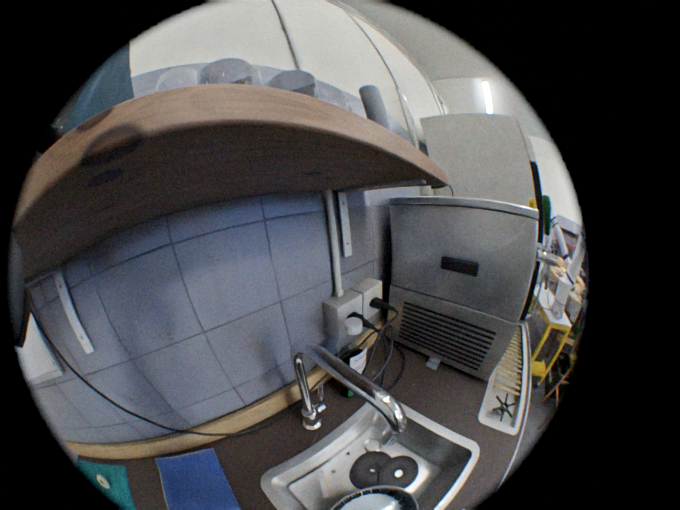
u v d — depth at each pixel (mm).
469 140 349
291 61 202
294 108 57
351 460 314
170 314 230
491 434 107
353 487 225
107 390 156
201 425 279
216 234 249
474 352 287
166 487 109
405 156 115
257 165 111
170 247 214
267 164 113
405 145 114
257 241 289
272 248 306
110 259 160
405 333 491
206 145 59
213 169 95
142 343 206
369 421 384
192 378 265
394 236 439
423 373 390
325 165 138
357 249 432
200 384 275
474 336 288
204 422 290
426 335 423
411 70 557
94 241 121
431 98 820
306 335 397
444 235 317
